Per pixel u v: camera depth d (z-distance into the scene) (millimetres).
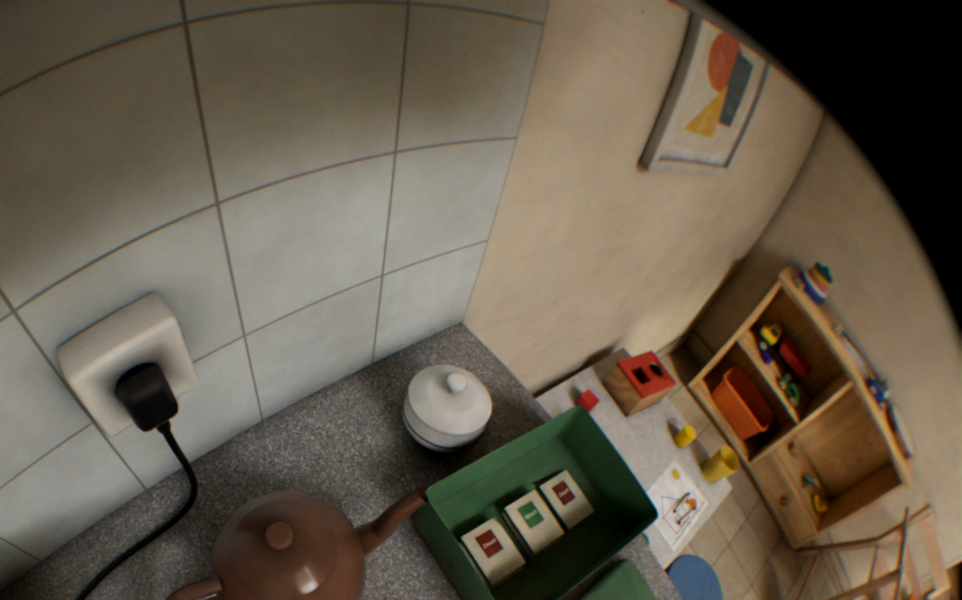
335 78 203
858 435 974
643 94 269
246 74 178
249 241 315
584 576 437
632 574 480
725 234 802
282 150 249
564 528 512
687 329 1585
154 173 219
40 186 180
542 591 492
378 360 578
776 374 1192
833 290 775
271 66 178
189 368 348
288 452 544
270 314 404
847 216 462
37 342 280
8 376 286
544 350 881
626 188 462
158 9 106
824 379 1047
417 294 492
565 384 1077
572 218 491
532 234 492
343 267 396
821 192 514
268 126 224
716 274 1100
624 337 1128
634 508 475
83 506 481
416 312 524
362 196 324
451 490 502
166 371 336
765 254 1010
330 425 553
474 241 448
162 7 106
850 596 881
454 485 490
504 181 370
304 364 503
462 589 477
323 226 337
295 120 228
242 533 389
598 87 259
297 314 424
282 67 181
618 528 512
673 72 220
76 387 293
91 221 225
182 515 505
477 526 513
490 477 529
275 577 375
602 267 668
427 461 539
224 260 320
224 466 540
